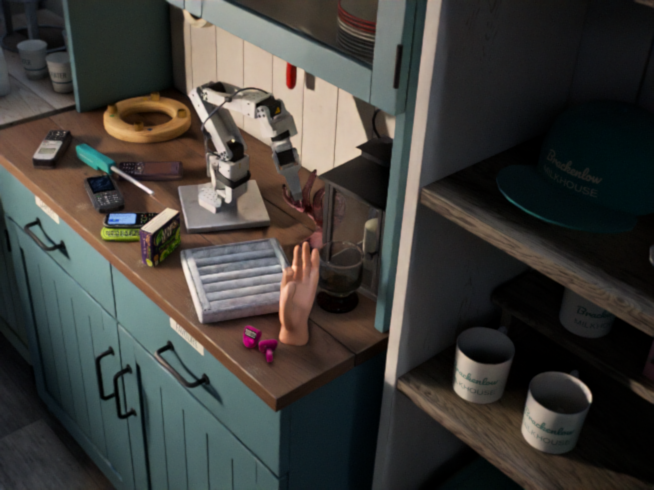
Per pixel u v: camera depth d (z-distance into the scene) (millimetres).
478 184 1169
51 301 2028
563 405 1273
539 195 1120
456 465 1650
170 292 1496
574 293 1277
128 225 1634
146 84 2133
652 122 1115
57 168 1829
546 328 1322
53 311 2042
